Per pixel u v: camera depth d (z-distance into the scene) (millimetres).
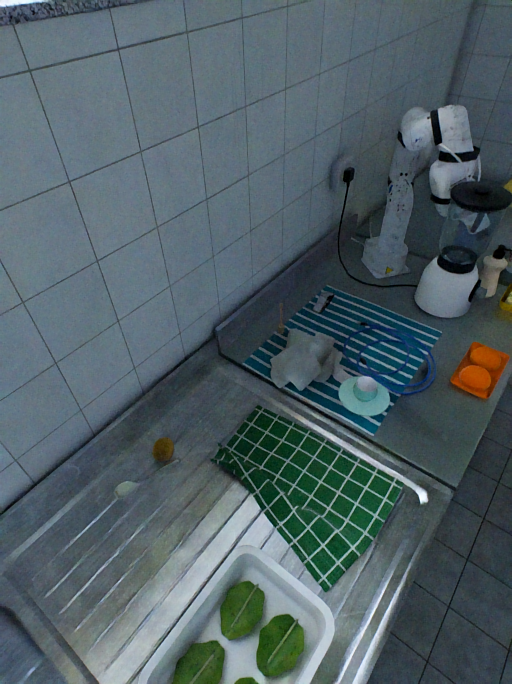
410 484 946
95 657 746
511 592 1596
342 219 1587
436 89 1778
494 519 1781
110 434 1001
